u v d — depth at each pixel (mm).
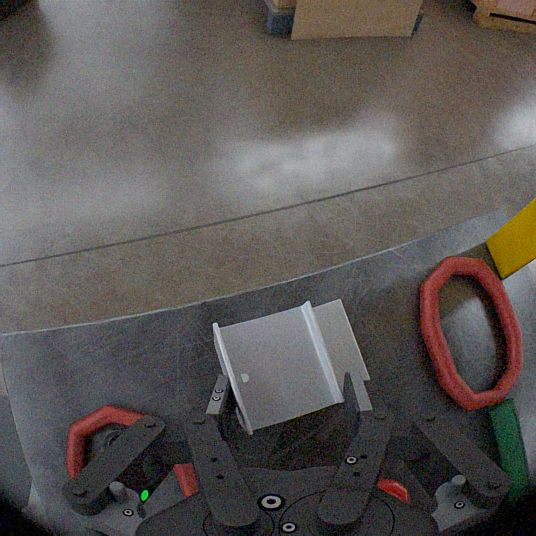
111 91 1288
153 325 229
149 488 97
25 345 204
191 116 1258
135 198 1075
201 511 72
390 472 184
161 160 1153
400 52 1601
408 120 1365
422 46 1663
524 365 227
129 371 210
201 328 232
